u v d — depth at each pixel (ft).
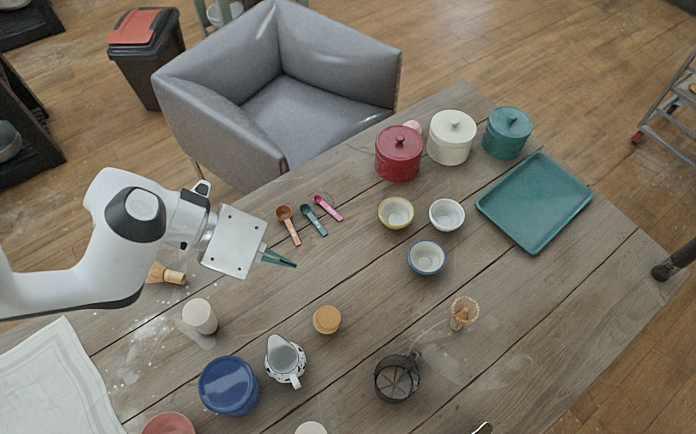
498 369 3.030
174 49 7.621
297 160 5.395
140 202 1.950
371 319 3.226
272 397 2.904
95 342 3.060
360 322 3.212
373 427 2.813
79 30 9.423
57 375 2.914
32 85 8.395
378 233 3.623
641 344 5.729
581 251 3.558
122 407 2.822
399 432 2.797
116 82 8.439
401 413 2.865
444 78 8.582
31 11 9.286
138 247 1.865
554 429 5.142
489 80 8.593
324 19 5.647
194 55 5.263
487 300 3.317
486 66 8.829
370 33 9.342
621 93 8.534
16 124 6.289
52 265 6.216
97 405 2.817
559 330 3.187
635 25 9.913
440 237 3.612
